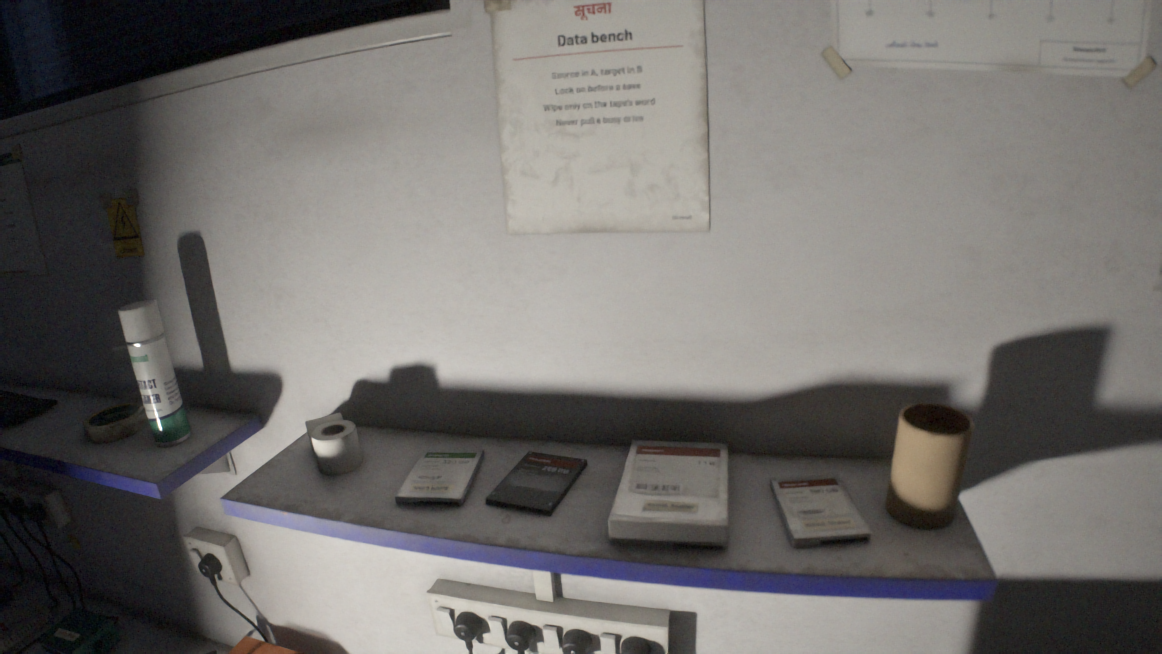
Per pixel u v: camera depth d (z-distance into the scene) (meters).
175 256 0.785
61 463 0.701
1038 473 0.592
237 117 0.690
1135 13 0.436
